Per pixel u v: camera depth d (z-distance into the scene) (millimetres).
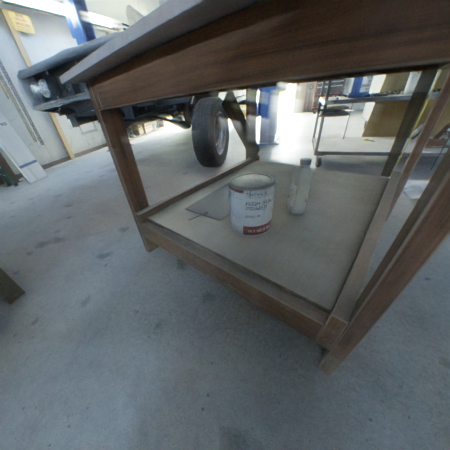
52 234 1421
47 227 1524
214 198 1036
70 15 2772
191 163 2447
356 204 841
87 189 2150
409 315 653
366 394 503
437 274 767
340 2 197
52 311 852
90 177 2534
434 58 175
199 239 767
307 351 610
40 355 694
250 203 660
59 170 3152
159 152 3209
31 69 1745
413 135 1547
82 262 1110
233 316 740
